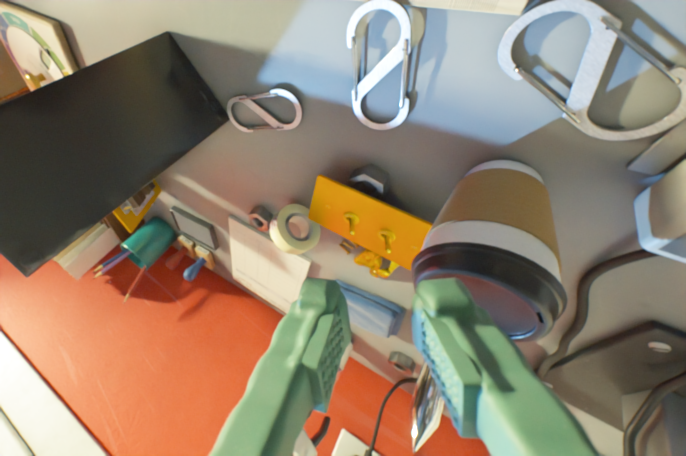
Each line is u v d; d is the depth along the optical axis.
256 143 0.334
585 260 0.215
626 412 0.250
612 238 0.197
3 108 0.216
